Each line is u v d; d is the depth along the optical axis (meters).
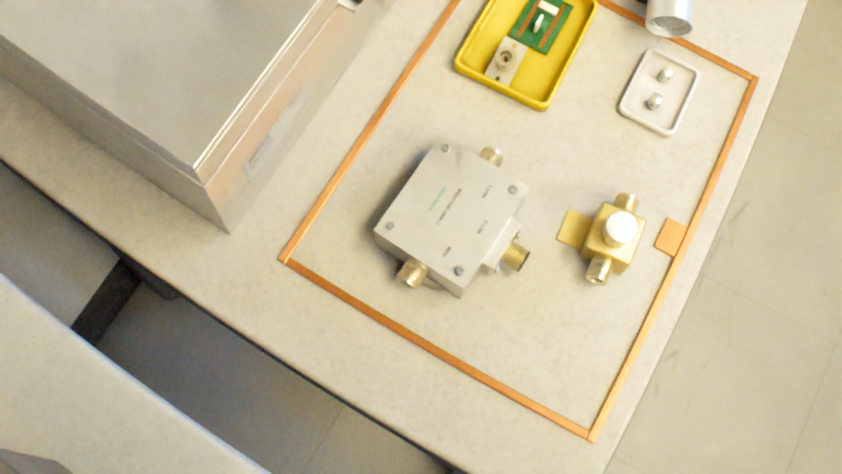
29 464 0.328
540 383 0.530
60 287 1.047
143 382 1.177
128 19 0.521
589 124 0.625
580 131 0.622
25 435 0.394
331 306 0.553
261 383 1.185
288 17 0.524
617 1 0.680
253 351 1.209
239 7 0.527
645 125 0.621
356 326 0.547
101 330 1.203
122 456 0.392
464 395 0.525
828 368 1.199
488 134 0.620
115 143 0.558
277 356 0.537
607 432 0.513
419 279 0.547
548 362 0.537
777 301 1.256
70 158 0.600
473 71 0.632
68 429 0.397
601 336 0.546
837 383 1.187
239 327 0.544
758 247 1.302
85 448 0.393
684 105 0.625
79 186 0.589
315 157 0.608
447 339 0.544
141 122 0.486
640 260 0.573
